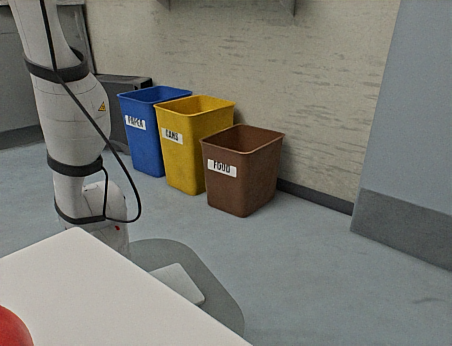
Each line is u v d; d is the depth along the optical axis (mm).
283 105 1707
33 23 429
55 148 551
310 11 1463
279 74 1658
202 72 1957
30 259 361
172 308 304
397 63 1216
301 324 1154
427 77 1175
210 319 293
